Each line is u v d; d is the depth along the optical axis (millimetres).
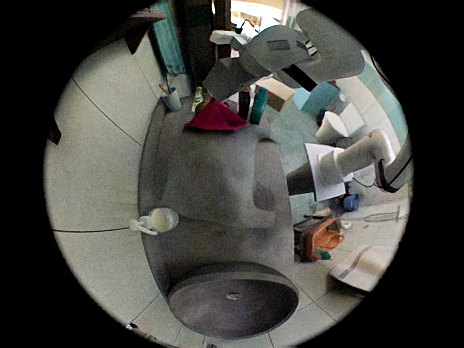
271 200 301
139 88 205
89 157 82
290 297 109
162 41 147
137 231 197
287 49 60
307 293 194
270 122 1299
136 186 237
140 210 223
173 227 253
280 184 313
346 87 553
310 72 72
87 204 68
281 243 263
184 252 257
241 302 177
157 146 346
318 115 1322
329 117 835
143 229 133
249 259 252
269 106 1394
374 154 81
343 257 274
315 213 950
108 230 105
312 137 1256
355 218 602
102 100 82
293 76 93
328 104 1102
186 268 240
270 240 268
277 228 277
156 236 254
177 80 518
